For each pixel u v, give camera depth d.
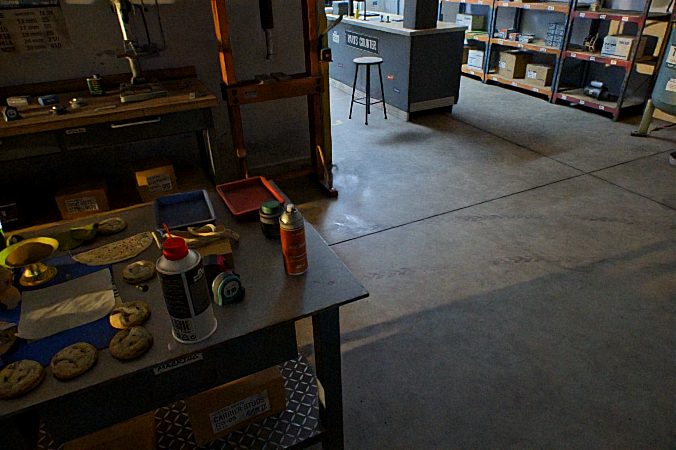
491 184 3.662
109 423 1.057
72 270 1.291
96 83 2.852
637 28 4.950
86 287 1.216
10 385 0.914
